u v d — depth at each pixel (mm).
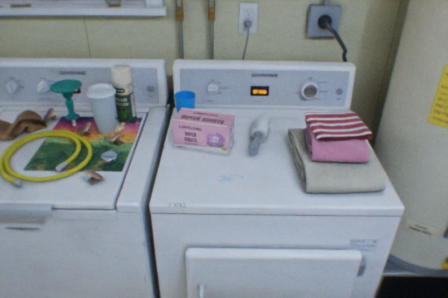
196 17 1566
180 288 1261
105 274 1229
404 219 1452
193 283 1187
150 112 1519
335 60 1656
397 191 1435
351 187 1100
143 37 1610
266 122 1373
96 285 1257
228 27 1587
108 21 1576
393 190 1137
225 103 1546
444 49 1144
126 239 1147
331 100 1538
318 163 1126
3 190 1110
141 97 1537
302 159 1150
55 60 1497
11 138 1327
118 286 1259
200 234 1134
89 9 1507
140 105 1555
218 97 1535
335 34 1441
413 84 1268
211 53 1602
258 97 1534
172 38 1612
